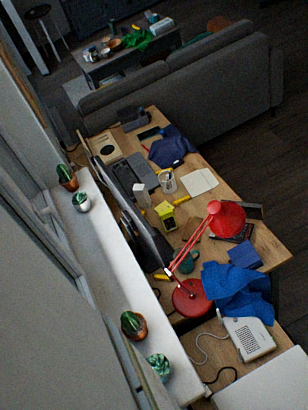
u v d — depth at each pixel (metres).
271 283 1.664
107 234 1.627
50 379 0.301
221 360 1.431
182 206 1.830
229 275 1.500
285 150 2.894
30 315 0.332
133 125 2.283
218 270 1.536
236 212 1.249
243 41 2.582
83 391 0.363
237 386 1.210
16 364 0.258
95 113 2.483
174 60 2.549
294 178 2.702
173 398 1.099
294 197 2.598
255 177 2.800
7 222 0.412
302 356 1.217
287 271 2.271
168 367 1.145
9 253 0.364
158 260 1.449
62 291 0.488
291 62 3.587
